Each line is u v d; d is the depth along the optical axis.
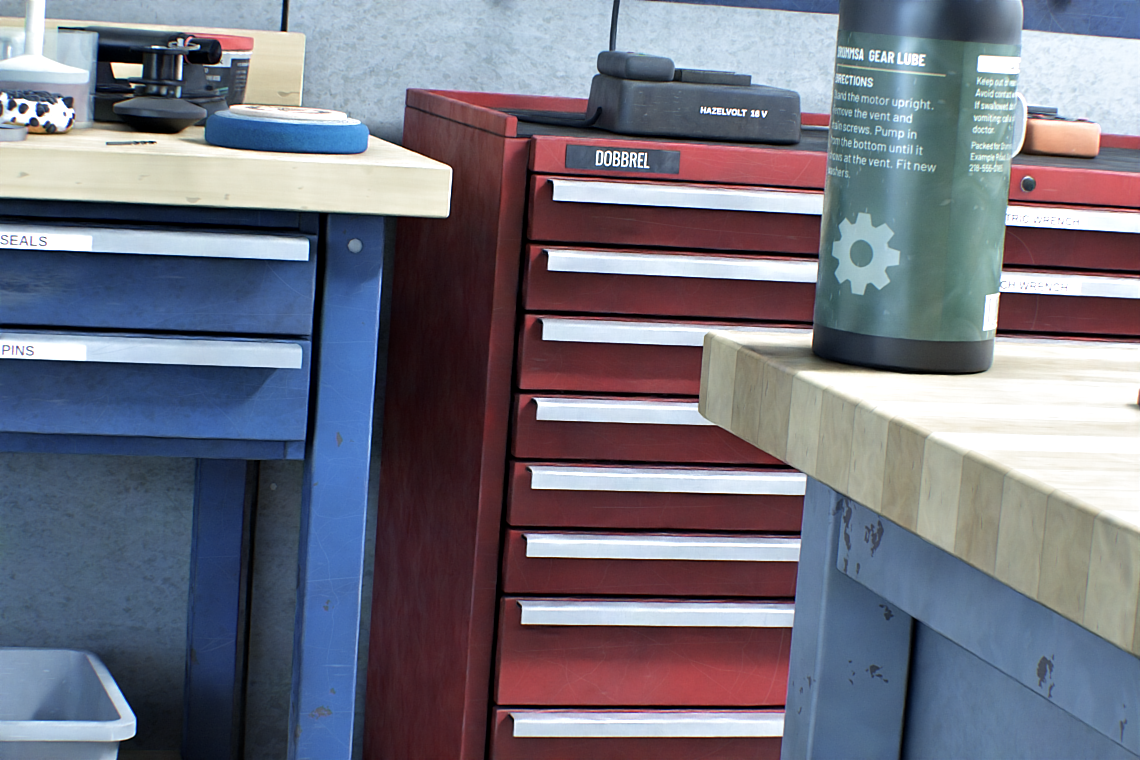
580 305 2.741
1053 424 1.215
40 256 2.377
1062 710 1.267
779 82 3.288
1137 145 3.362
